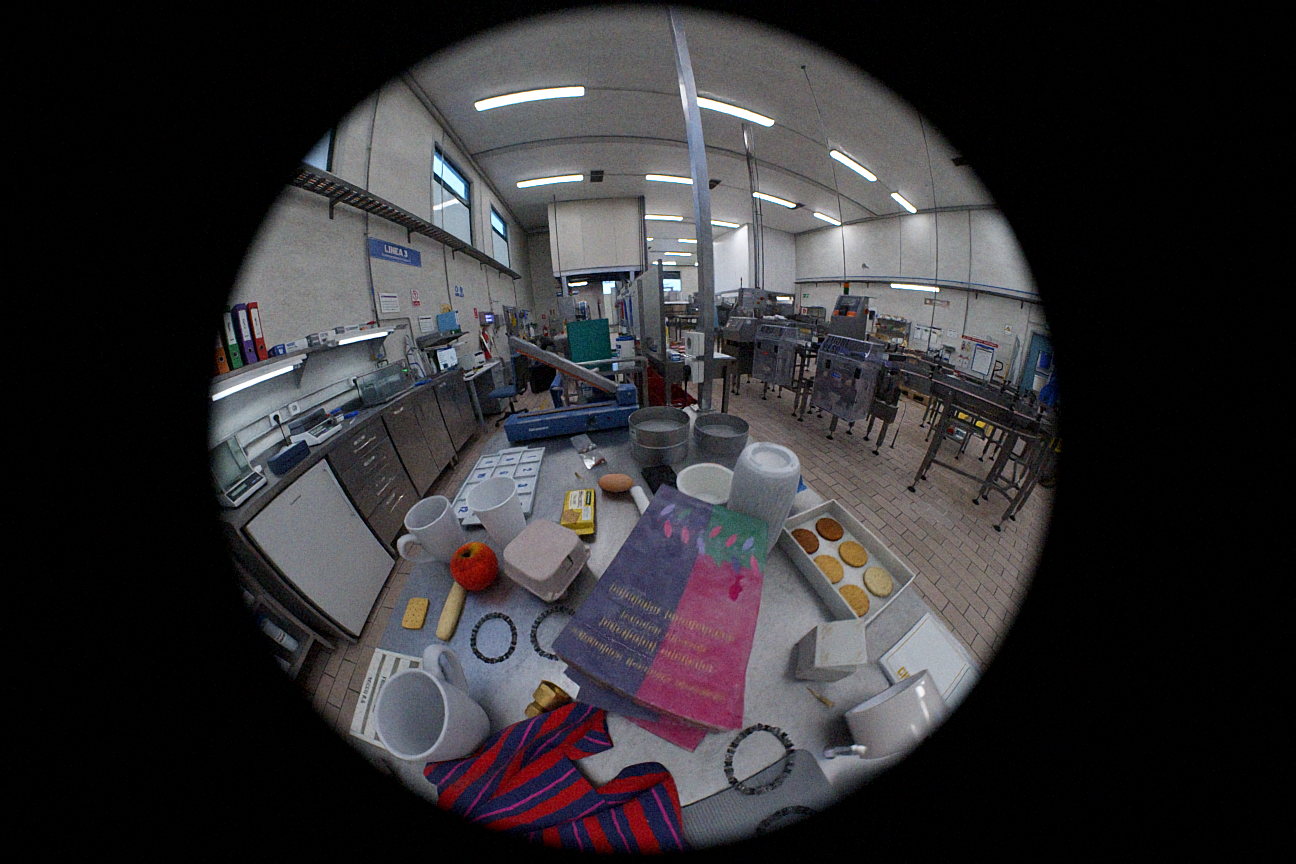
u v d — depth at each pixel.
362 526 0.868
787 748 0.094
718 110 1.997
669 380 1.500
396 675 0.098
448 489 1.828
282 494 0.418
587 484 0.525
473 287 3.620
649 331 1.693
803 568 0.281
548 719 0.130
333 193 0.561
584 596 0.293
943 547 0.784
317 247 0.673
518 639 0.230
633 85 1.573
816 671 0.142
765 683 0.166
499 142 2.368
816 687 0.143
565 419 0.715
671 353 1.446
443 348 2.576
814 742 0.091
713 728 0.095
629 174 4.303
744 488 0.271
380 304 1.525
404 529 1.357
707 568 0.207
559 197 5.106
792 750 0.090
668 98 1.838
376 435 1.110
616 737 0.134
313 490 0.595
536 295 8.618
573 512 0.412
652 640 0.149
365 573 0.783
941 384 1.035
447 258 2.648
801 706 0.131
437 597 0.264
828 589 0.230
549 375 4.332
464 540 0.350
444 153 1.829
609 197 5.510
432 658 0.129
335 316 1.020
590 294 9.012
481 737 0.101
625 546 0.223
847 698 0.118
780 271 8.224
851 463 1.759
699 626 0.158
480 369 2.963
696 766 0.101
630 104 1.983
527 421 0.697
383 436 1.175
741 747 0.110
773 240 7.605
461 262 3.084
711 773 0.092
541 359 0.655
